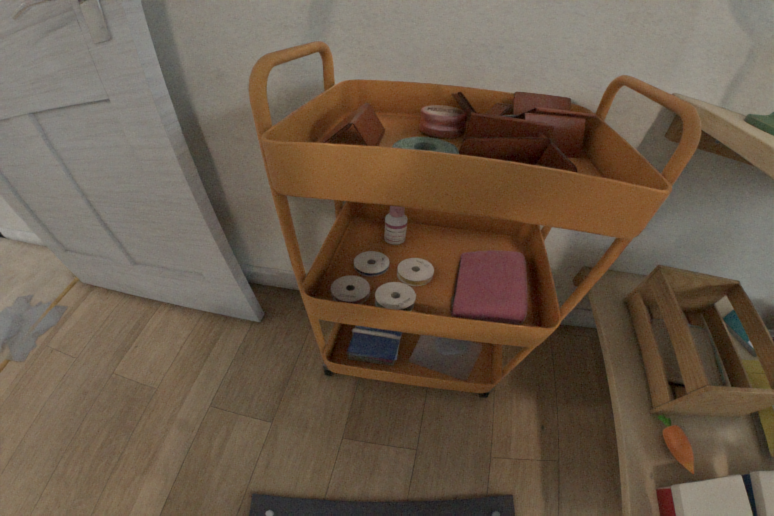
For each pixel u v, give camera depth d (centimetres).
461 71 49.4
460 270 63.0
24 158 59.7
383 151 27.6
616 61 40.9
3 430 65.4
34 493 54.4
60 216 78.1
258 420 79.5
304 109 37.8
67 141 53.7
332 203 80.8
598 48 40.1
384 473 70.1
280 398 84.7
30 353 87.3
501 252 62.8
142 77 39.7
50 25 31.6
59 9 30.5
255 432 76.9
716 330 60.1
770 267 64.4
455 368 78.9
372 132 42.1
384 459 72.8
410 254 67.7
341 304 49.9
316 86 56.2
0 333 91.8
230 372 89.8
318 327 67.8
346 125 37.5
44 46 34.6
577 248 77.2
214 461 69.9
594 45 39.9
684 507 32.0
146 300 108.6
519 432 77.1
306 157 29.4
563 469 68.3
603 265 38.6
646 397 52.8
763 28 27.4
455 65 48.7
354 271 64.0
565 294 92.7
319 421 80.2
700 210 58.7
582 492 63.1
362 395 86.2
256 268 109.2
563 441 74.1
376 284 61.5
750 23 27.7
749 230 58.1
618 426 49.9
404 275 61.0
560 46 41.7
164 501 60.3
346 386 88.1
